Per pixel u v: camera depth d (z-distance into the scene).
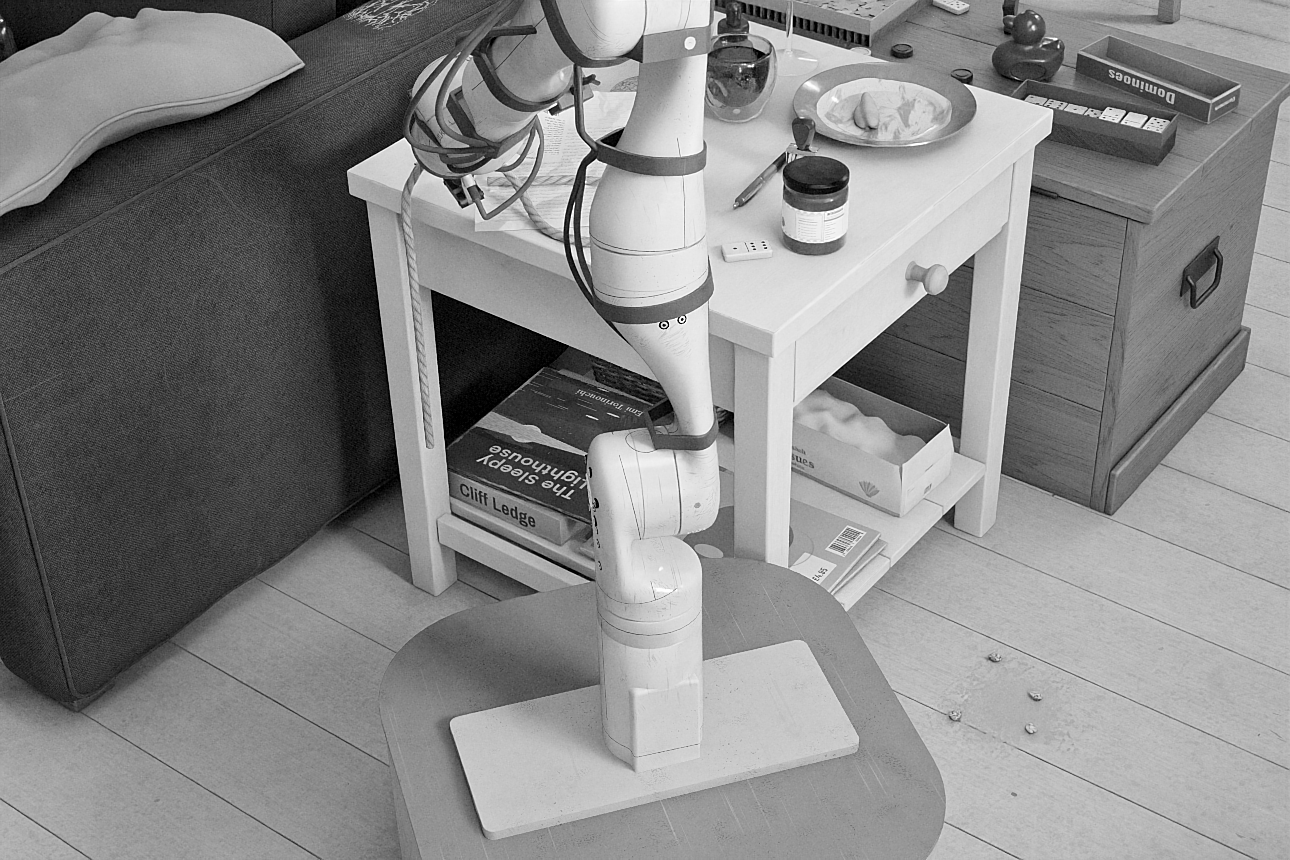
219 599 2.440
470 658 1.979
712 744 1.864
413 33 2.391
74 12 2.612
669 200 1.553
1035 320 2.531
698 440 1.654
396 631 2.463
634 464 1.668
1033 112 2.264
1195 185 2.469
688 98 1.536
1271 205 3.238
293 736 2.322
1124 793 2.225
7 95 2.068
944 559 2.551
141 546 2.284
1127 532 2.586
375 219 2.219
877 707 1.912
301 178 2.291
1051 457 2.623
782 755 1.850
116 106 2.116
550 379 2.591
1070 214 2.423
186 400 2.260
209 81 2.177
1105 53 2.653
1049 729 2.306
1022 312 2.538
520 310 2.170
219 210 2.201
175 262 2.177
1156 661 2.393
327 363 2.433
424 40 2.397
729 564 2.085
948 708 2.337
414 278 2.172
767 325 1.928
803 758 1.848
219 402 2.307
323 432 2.473
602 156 1.570
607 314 1.606
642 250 1.564
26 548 2.165
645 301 1.585
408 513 2.458
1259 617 2.451
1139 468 2.634
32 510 2.140
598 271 1.597
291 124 2.255
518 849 1.779
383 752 2.298
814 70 2.359
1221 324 2.749
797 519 2.405
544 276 2.120
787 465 2.063
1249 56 3.666
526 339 2.760
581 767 1.844
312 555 2.583
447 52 2.423
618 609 1.743
